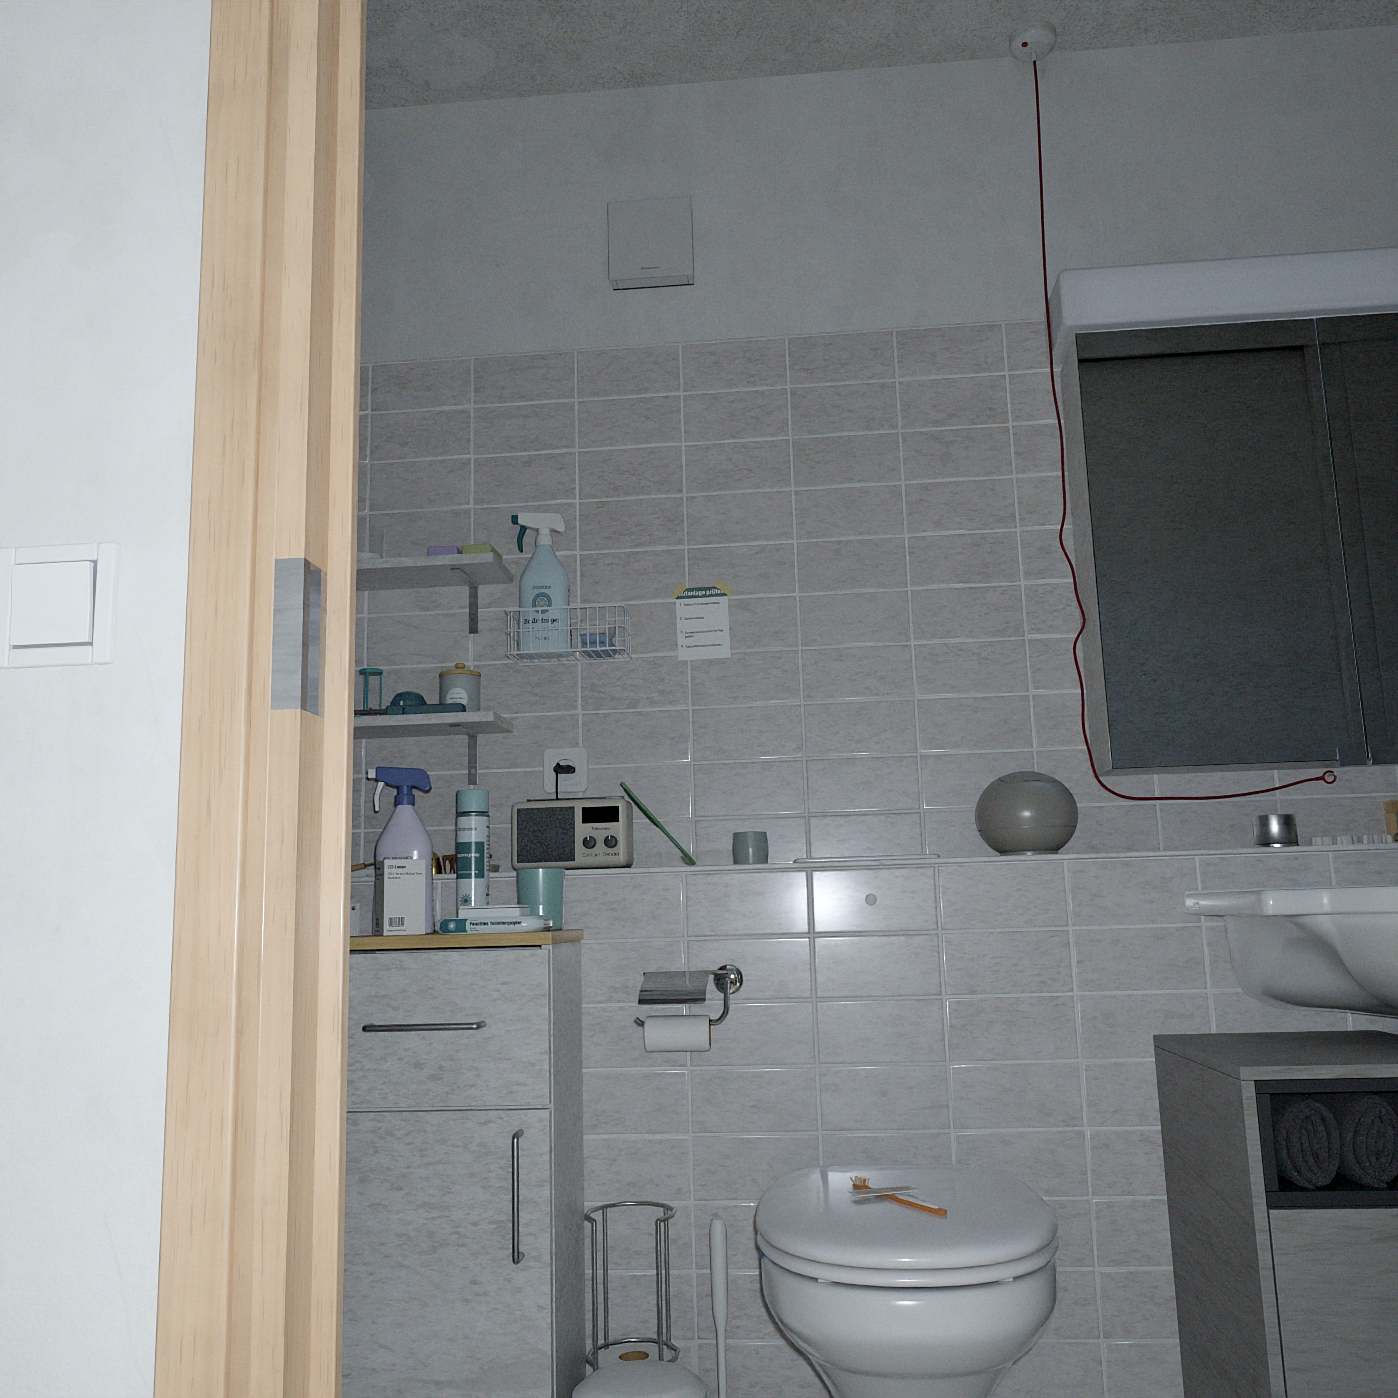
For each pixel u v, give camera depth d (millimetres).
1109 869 1975
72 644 821
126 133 886
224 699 798
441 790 2288
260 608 818
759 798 2235
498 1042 1766
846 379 2351
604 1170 1966
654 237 2382
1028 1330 1402
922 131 2424
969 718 2227
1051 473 2288
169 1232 746
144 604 826
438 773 2294
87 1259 758
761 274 2403
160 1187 762
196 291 860
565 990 1883
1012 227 2375
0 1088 780
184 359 853
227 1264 742
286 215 864
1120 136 2387
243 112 868
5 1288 760
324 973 817
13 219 882
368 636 2349
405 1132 1756
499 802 2275
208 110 871
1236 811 2161
